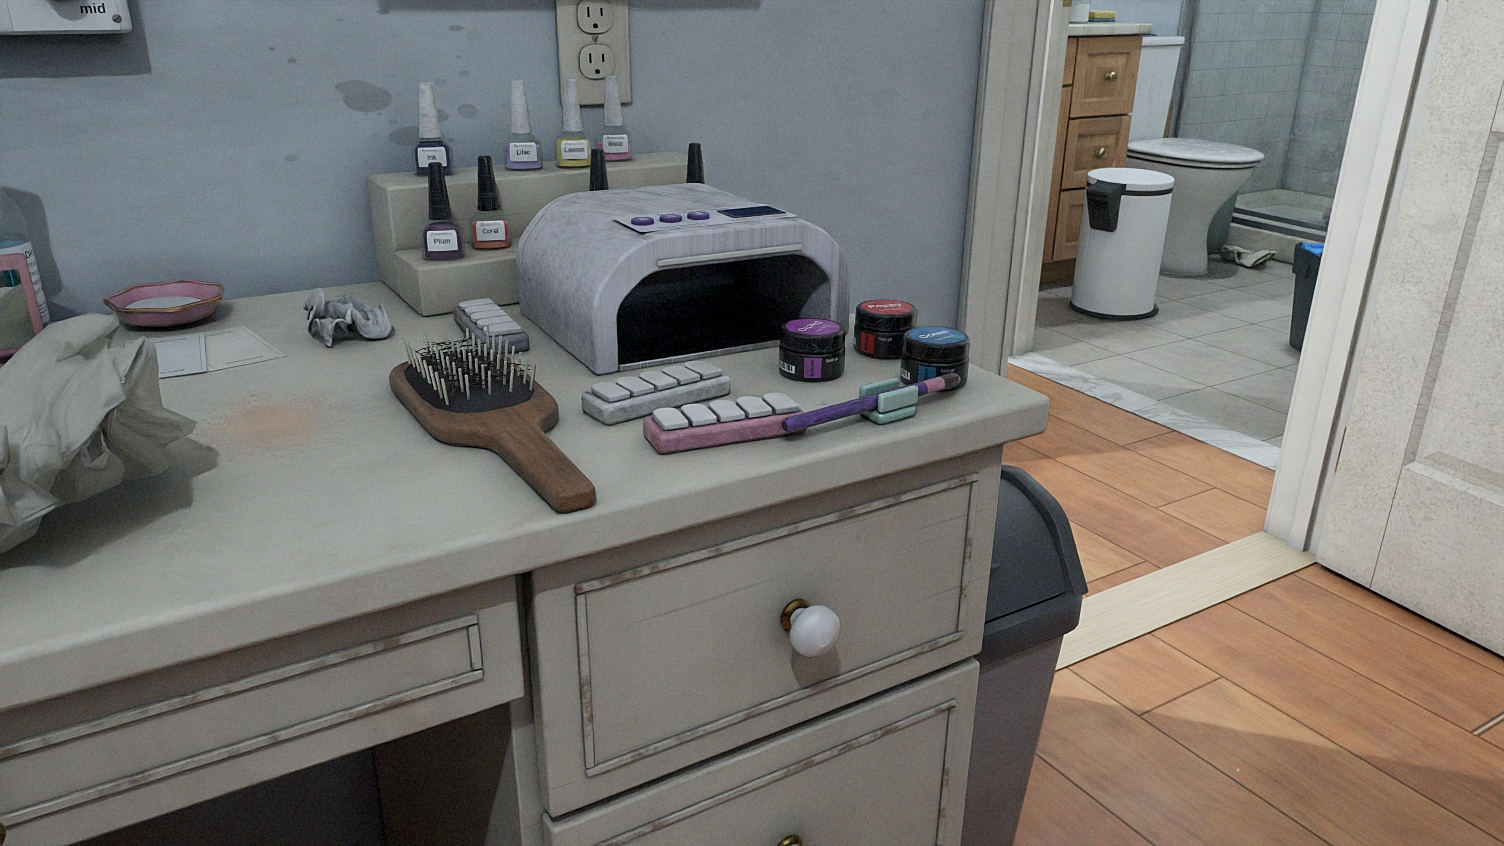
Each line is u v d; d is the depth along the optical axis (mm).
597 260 732
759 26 1087
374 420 658
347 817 1145
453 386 659
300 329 820
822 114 1160
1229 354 3196
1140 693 1687
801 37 1116
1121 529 2183
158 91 840
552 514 549
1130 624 1858
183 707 492
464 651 559
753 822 718
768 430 636
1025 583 1159
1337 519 1992
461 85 956
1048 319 3496
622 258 713
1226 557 2075
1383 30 1799
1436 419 1807
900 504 690
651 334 803
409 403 661
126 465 548
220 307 869
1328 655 1788
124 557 504
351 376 728
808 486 625
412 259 858
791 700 694
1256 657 1780
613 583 590
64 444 473
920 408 688
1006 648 1128
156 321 798
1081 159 3663
